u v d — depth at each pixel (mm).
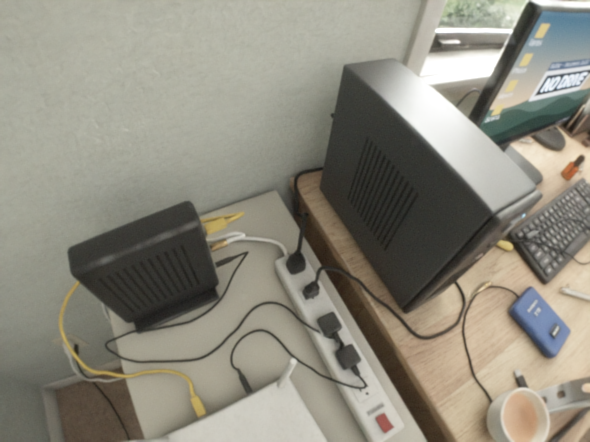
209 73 415
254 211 635
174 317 494
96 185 462
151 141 455
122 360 452
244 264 568
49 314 643
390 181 423
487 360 469
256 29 394
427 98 390
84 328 765
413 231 413
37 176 391
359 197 511
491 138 566
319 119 591
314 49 461
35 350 727
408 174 384
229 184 616
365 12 442
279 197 660
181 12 331
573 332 499
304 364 465
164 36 344
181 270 432
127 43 328
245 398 412
